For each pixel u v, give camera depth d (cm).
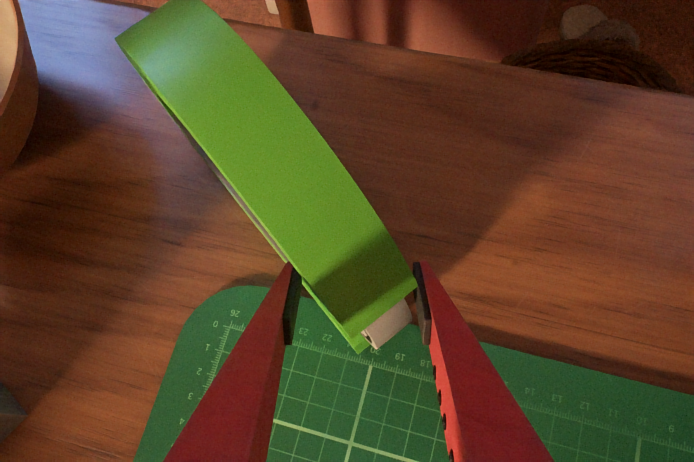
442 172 24.5
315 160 13.5
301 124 13.5
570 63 60.3
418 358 21.8
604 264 22.5
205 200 25.3
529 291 22.5
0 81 27.2
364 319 15.2
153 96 27.3
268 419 12.2
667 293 21.9
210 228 24.8
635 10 86.1
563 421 20.6
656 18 85.3
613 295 22.1
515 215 23.5
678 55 83.0
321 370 22.1
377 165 24.9
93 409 22.8
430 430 21.0
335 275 14.2
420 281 16.2
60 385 23.2
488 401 11.3
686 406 20.3
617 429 20.3
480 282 22.8
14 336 24.1
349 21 71.5
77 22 29.3
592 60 59.3
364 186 24.7
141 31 15.4
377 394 21.6
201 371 22.5
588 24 83.9
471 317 22.4
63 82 28.1
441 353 12.9
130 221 25.3
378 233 14.2
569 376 21.1
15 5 23.0
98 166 26.4
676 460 19.8
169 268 24.4
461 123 25.2
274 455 21.2
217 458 9.9
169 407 22.2
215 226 24.8
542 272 22.7
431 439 20.9
